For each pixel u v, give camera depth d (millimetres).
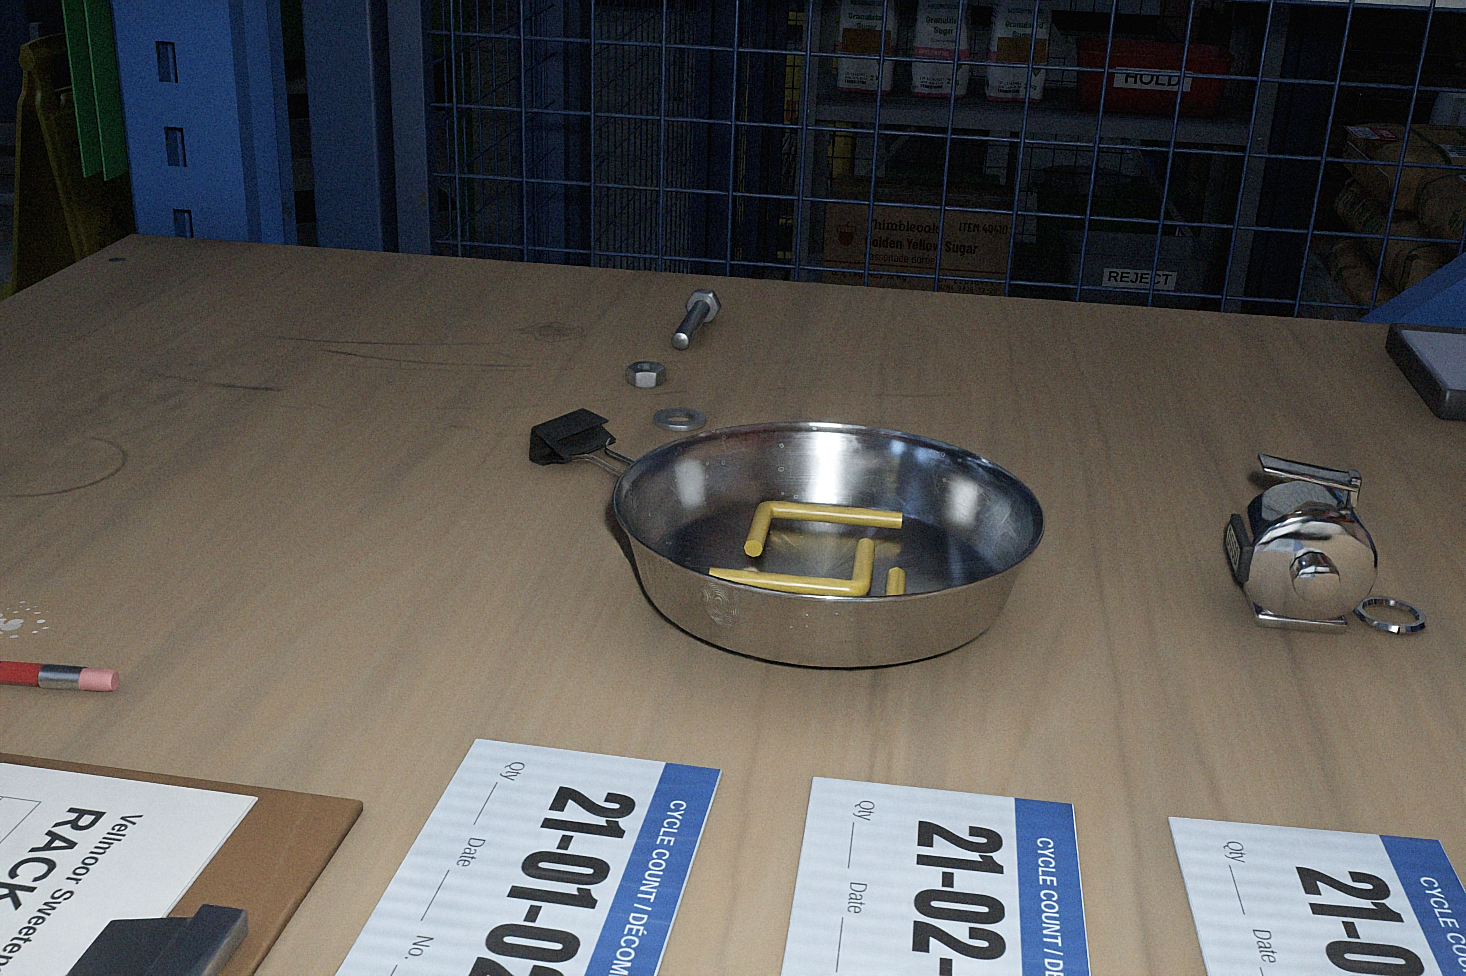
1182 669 545
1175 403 789
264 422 723
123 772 460
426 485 665
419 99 1136
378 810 454
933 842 447
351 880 425
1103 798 473
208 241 998
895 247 3367
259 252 979
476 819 449
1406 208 2493
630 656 540
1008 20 3262
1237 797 476
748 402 769
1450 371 806
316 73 1120
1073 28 8742
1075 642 560
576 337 850
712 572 555
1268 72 3085
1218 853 447
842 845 444
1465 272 939
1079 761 490
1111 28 1064
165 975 373
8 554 593
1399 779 488
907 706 516
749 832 451
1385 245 1095
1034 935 412
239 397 751
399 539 616
